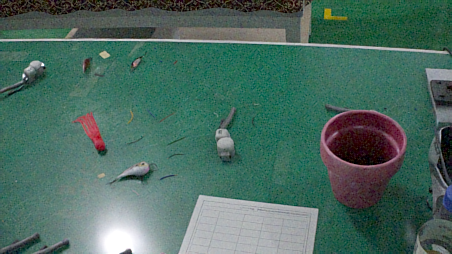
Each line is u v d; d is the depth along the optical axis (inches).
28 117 43.27
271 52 47.78
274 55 47.34
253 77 44.83
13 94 46.38
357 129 33.10
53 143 40.19
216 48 49.17
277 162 36.41
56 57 50.90
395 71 43.87
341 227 31.41
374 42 105.86
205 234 31.87
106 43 52.04
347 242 30.47
